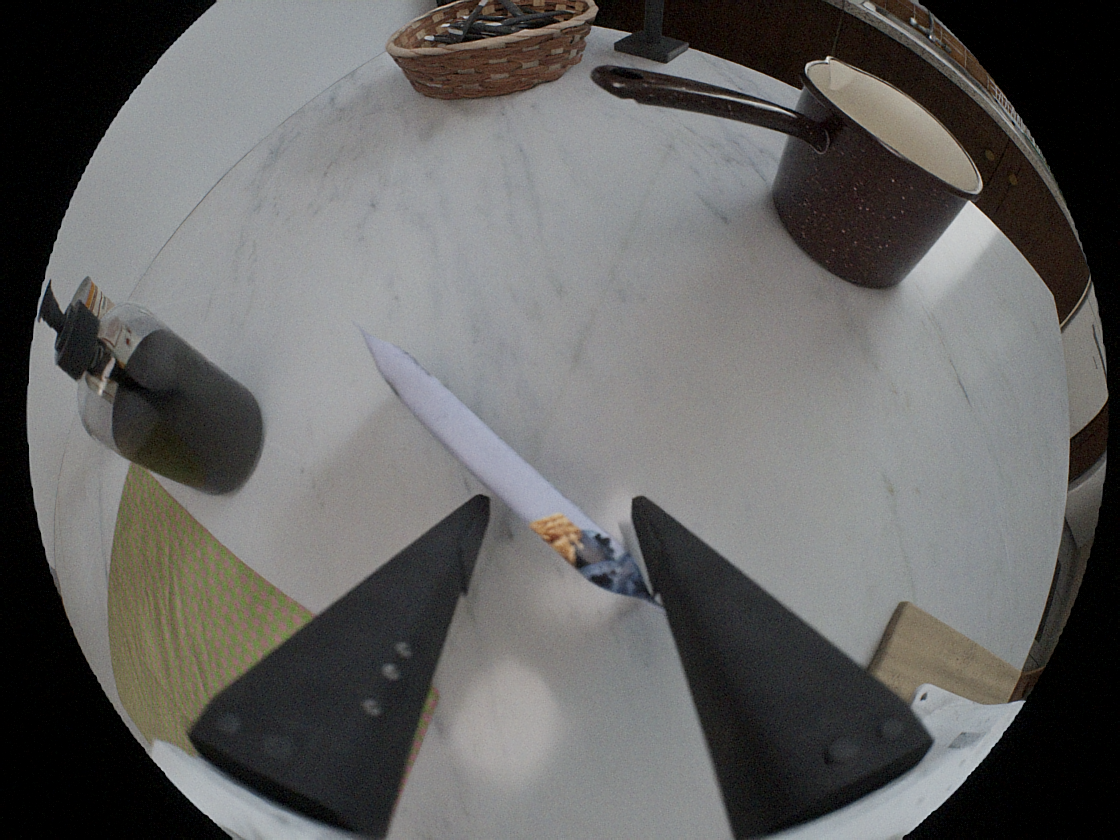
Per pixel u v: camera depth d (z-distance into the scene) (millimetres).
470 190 271
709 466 200
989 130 402
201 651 168
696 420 208
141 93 123
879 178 157
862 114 206
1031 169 341
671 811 141
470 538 126
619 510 196
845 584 176
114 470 212
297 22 259
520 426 211
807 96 167
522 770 154
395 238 259
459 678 171
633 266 241
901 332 222
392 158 293
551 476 202
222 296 258
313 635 65
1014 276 243
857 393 209
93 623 158
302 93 347
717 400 212
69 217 115
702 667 73
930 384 209
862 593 173
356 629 70
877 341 220
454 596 106
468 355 226
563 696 167
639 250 245
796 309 229
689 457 202
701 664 74
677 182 266
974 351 216
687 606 89
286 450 212
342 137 317
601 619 179
